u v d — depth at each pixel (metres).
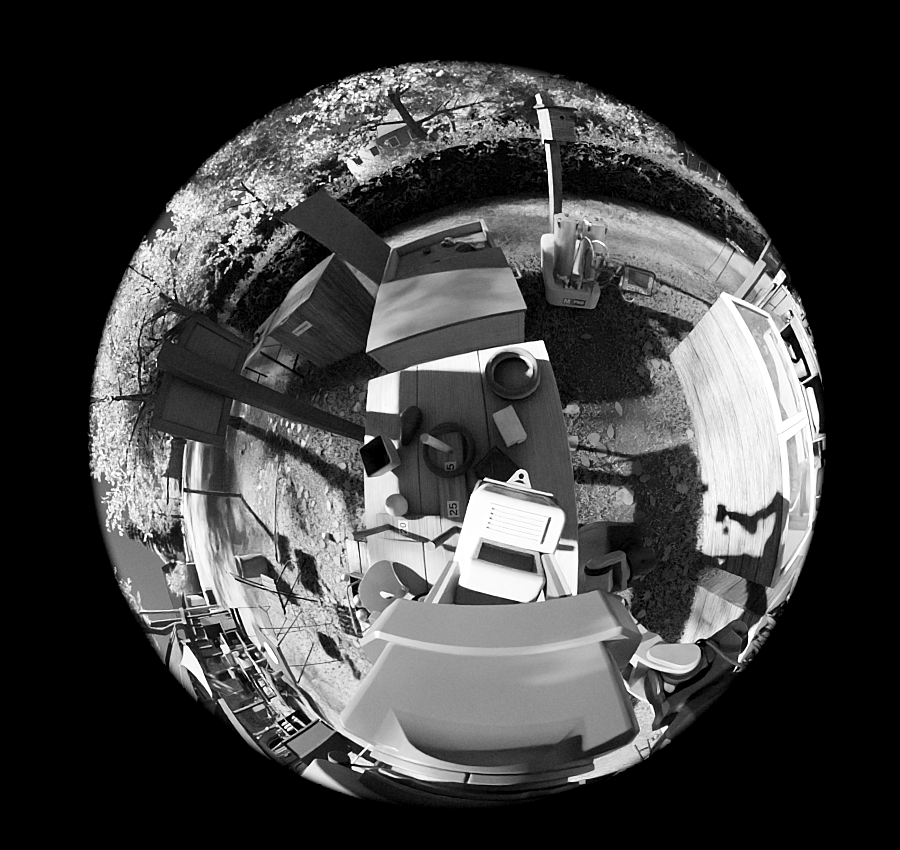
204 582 4.376
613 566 0.707
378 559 0.525
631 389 1.058
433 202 2.240
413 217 2.513
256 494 2.057
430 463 0.500
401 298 0.973
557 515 0.127
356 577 0.811
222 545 2.522
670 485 0.850
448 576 0.109
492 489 0.164
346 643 1.189
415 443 0.567
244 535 2.061
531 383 0.455
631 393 1.054
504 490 0.173
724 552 0.397
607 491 0.999
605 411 1.094
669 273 1.027
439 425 0.515
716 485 0.595
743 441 0.376
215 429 0.376
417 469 0.549
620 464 1.004
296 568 1.543
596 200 1.510
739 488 0.387
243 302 2.910
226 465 2.826
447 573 0.113
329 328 1.429
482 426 0.523
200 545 4.313
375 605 0.394
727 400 0.485
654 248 1.113
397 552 0.514
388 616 0.062
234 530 2.262
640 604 0.718
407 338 0.893
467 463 0.473
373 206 2.102
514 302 0.761
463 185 1.915
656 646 0.151
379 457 0.573
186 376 0.237
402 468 0.563
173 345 0.161
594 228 0.637
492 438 0.509
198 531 4.552
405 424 0.515
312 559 1.491
